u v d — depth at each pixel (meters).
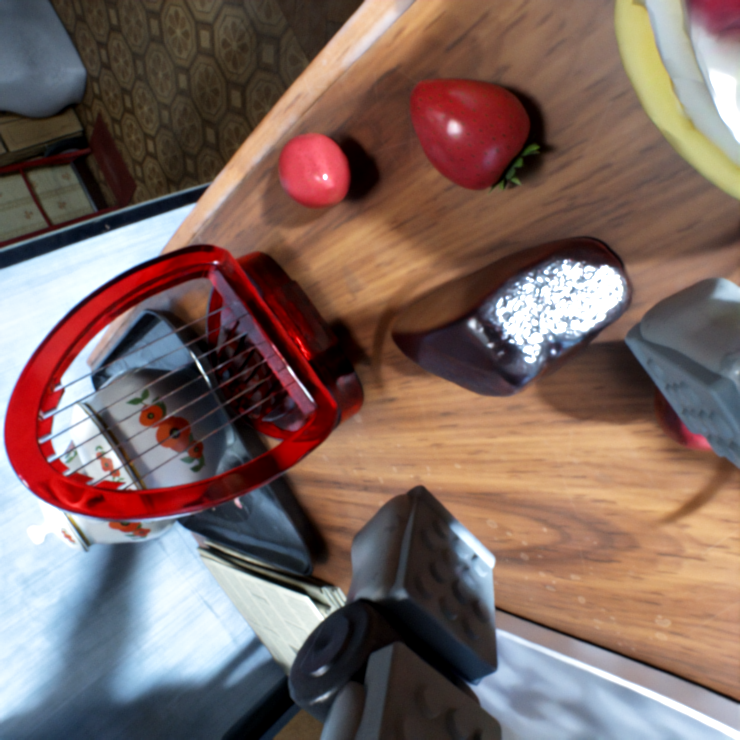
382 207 0.153
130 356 0.415
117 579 0.597
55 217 2.108
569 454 0.149
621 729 0.176
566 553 0.170
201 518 0.527
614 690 0.168
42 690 0.524
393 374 0.188
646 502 0.137
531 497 0.169
